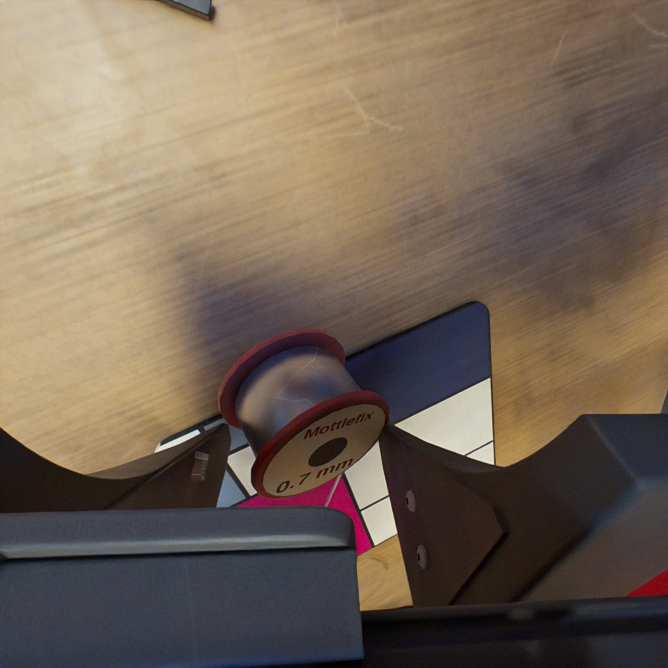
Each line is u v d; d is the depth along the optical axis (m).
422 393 0.246
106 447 0.187
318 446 0.126
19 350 0.153
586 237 0.238
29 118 0.123
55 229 0.139
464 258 0.212
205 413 0.199
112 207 0.142
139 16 0.121
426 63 0.158
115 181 0.139
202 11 0.119
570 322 0.272
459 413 0.269
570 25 0.172
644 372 0.343
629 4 0.177
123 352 0.169
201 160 0.145
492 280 0.227
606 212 0.234
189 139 0.141
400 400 0.241
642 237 0.257
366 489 0.272
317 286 0.187
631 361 0.327
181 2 0.116
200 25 0.127
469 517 0.078
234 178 0.152
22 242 0.137
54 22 0.115
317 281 0.186
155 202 0.146
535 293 0.245
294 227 0.170
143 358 0.173
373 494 0.278
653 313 0.304
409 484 0.118
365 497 0.276
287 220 0.167
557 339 0.276
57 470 0.054
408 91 0.160
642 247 0.261
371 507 0.285
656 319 0.310
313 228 0.173
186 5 0.117
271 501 0.243
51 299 0.149
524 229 0.217
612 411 0.356
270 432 0.120
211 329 0.178
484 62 0.166
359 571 0.328
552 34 0.171
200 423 0.199
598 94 0.193
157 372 0.179
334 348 0.152
